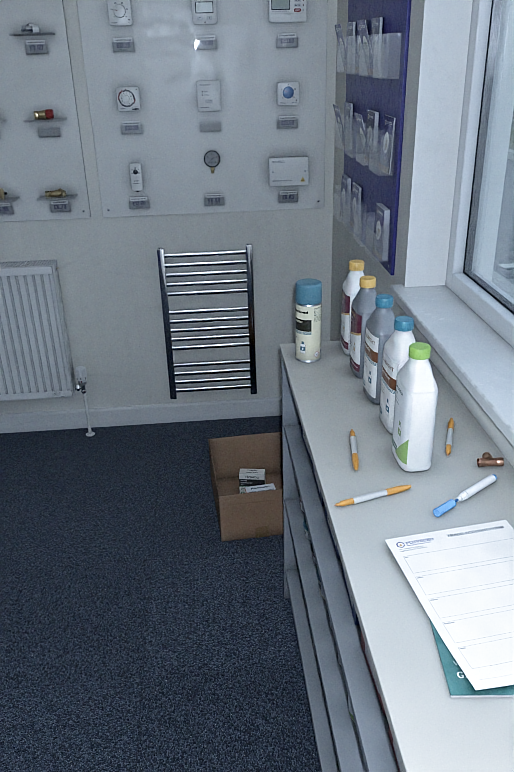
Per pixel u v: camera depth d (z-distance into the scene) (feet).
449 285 6.266
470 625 3.067
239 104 8.862
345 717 4.531
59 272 9.661
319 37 8.606
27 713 6.101
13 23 8.248
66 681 6.401
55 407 10.562
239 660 6.572
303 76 8.785
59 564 7.866
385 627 3.093
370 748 3.431
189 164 9.129
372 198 7.226
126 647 6.748
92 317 9.990
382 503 3.928
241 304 10.104
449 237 6.197
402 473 4.197
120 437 10.415
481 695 2.743
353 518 3.810
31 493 9.148
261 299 10.098
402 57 5.900
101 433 10.538
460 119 5.761
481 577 3.337
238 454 9.197
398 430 4.205
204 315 10.127
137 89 8.578
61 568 7.804
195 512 8.685
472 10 5.387
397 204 6.391
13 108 8.649
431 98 5.668
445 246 6.230
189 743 5.799
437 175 5.946
